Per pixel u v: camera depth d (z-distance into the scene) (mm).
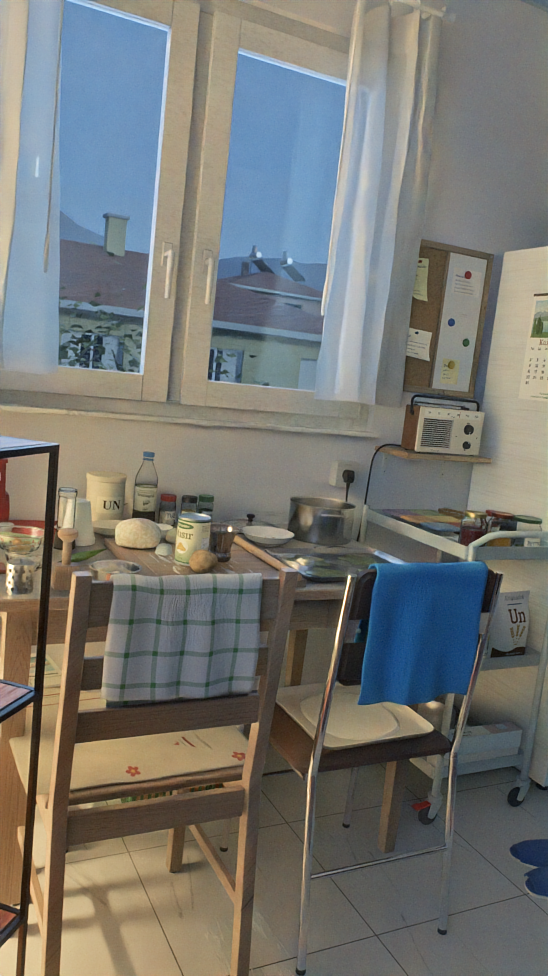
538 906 1895
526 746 2325
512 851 2091
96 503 2081
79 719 1293
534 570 2475
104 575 1546
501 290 2650
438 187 2530
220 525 1875
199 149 2198
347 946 1691
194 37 2115
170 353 2270
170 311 2225
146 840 1986
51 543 1046
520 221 2700
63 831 1322
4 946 1586
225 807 1473
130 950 1612
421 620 1537
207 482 2363
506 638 2268
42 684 1077
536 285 2505
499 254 2687
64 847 1325
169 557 1821
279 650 1411
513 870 2029
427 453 2503
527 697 2485
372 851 2045
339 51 2306
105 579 1548
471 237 2623
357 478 2548
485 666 2208
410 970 1642
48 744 1515
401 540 2727
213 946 1649
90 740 1308
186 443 2310
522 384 2541
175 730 1376
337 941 1703
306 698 1860
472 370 2709
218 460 2366
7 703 1027
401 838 2118
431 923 1793
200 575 1315
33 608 1473
